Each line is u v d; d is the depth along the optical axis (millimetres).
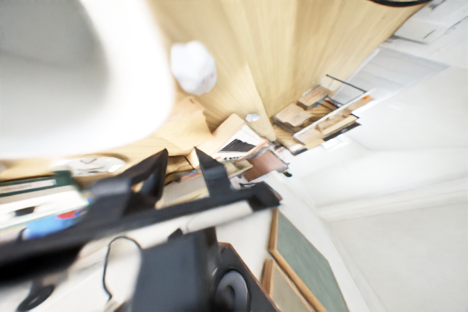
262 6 521
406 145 2624
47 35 63
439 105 1615
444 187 1346
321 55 1085
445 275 868
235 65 139
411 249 1097
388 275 1015
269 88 1163
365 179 2518
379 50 1546
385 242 1254
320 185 3352
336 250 1354
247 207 889
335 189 2749
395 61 1530
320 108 2061
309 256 808
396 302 866
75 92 67
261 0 500
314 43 895
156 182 97
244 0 473
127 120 64
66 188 152
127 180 60
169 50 96
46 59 69
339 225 1752
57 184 150
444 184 1338
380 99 2112
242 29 565
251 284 276
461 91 1364
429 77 1448
